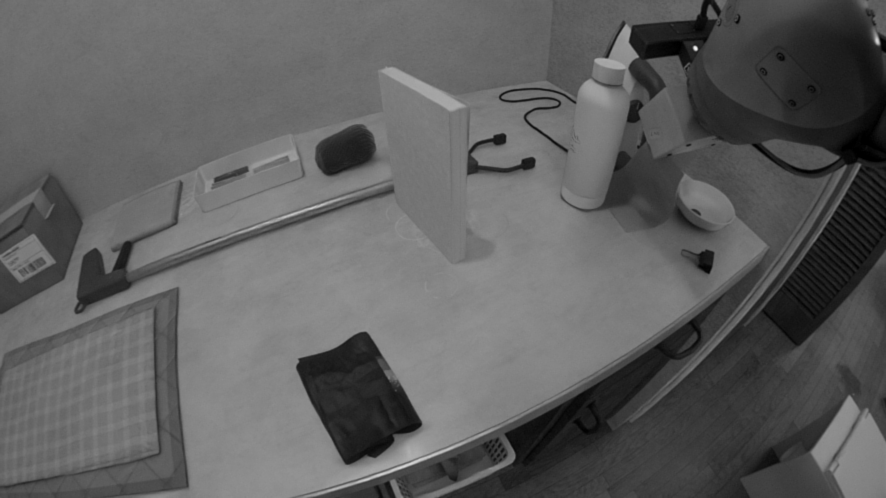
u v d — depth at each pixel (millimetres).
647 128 371
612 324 394
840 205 820
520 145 666
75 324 415
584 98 423
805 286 1059
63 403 307
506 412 335
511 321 409
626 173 546
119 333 394
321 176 630
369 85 745
